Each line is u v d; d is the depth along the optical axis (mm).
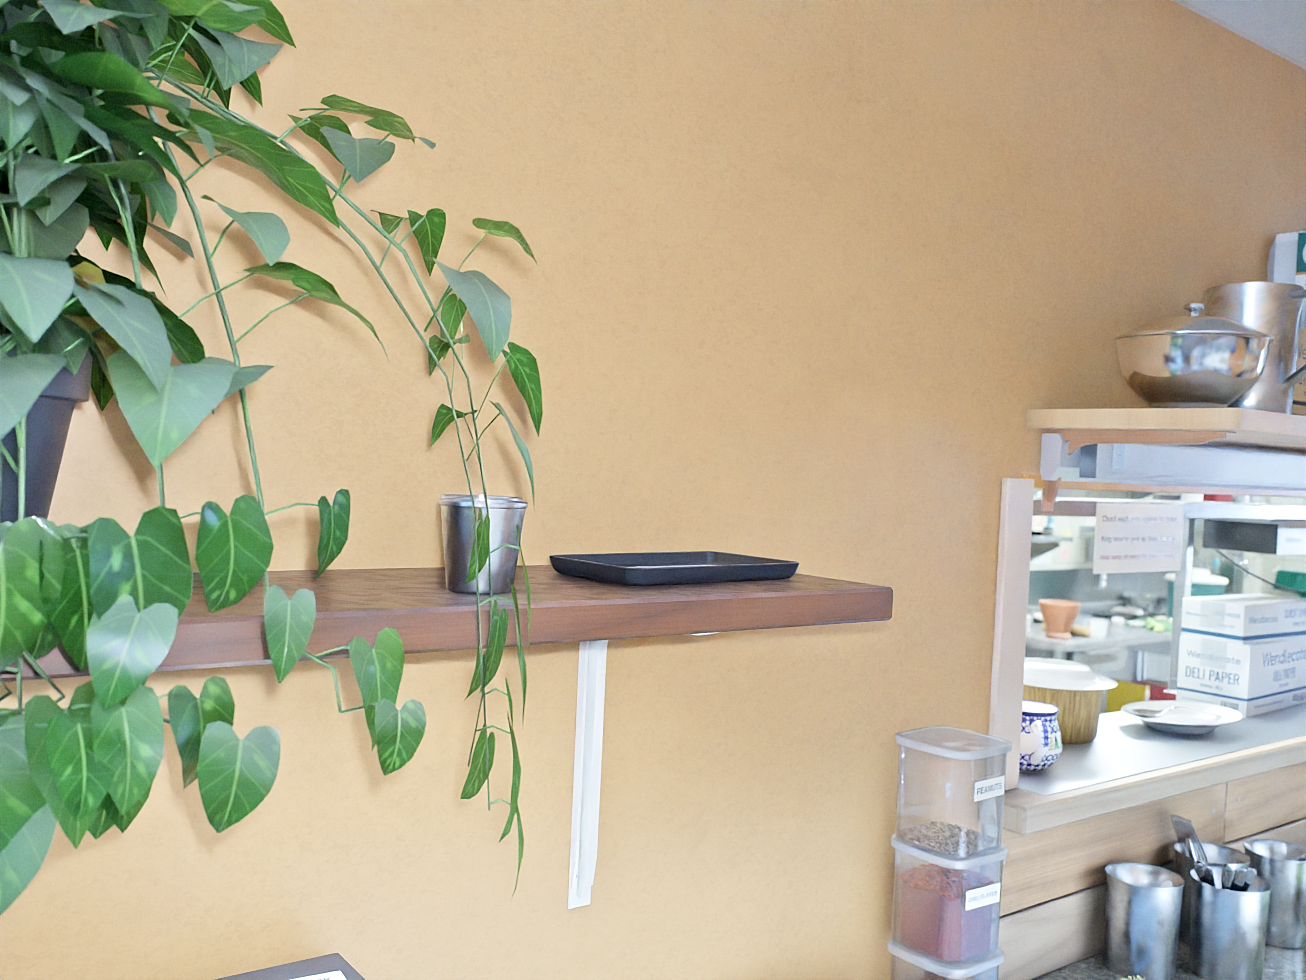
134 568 593
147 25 610
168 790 925
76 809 577
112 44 680
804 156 1309
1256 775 2003
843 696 1388
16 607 559
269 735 623
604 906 1190
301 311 972
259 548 647
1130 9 1684
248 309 946
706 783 1265
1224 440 1715
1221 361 1420
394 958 1051
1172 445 1701
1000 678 1550
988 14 1492
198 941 945
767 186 1278
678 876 1247
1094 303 1664
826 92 1325
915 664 1465
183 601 616
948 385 1478
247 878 967
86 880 892
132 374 566
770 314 1289
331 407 991
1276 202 1972
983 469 1529
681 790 1244
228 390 588
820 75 1318
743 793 1298
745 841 1304
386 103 1008
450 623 790
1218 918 1638
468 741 1086
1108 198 1673
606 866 1189
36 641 591
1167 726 1962
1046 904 1641
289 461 972
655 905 1230
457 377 1062
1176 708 2015
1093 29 1631
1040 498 1937
